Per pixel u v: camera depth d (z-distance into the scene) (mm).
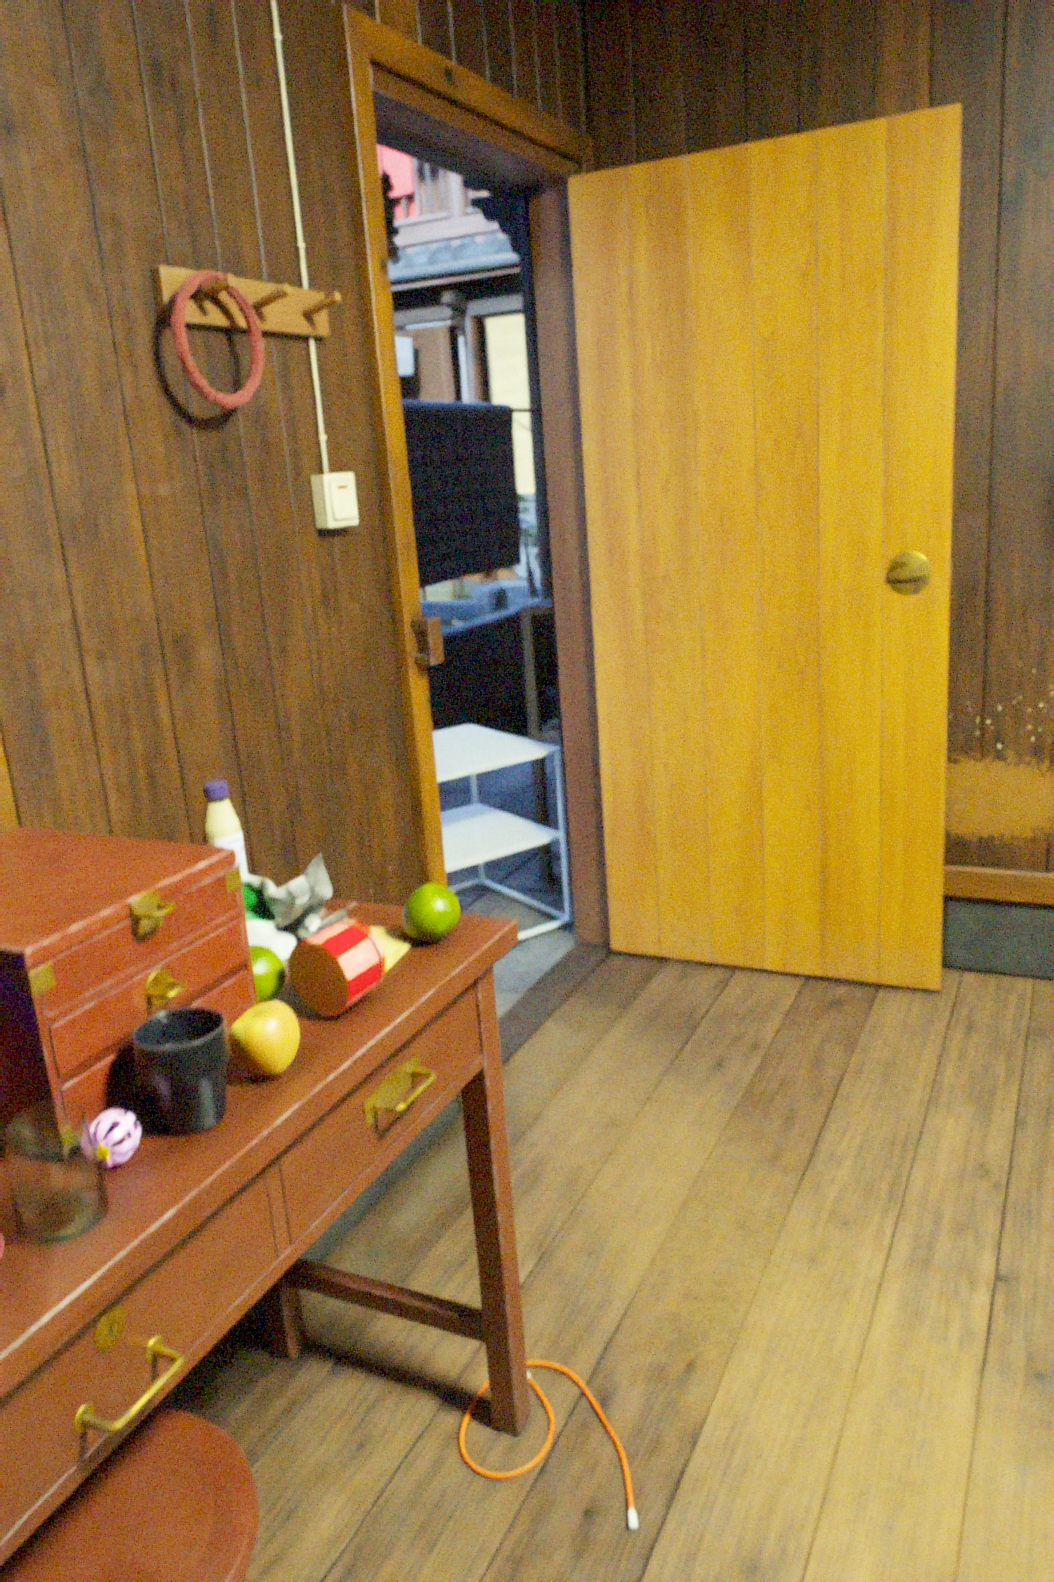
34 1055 1026
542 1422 1715
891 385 2595
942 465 2593
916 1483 1569
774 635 2859
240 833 1617
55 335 1468
